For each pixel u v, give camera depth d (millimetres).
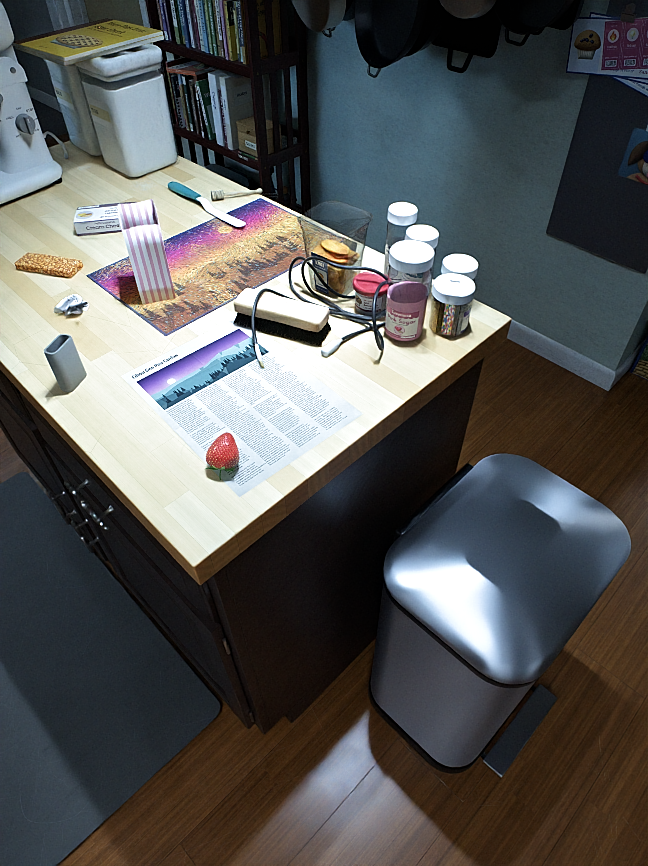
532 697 1380
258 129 2335
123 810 1261
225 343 903
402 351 889
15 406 1136
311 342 898
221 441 714
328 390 830
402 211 914
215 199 1217
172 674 1448
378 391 830
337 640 1286
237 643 902
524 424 2044
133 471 734
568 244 1970
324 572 1008
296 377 849
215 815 1256
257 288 1004
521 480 1065
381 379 847
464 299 858
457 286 870
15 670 1452
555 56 1674
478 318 944
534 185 1942
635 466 1913
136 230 882
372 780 1302
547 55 1688
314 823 1246
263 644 981
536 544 972
